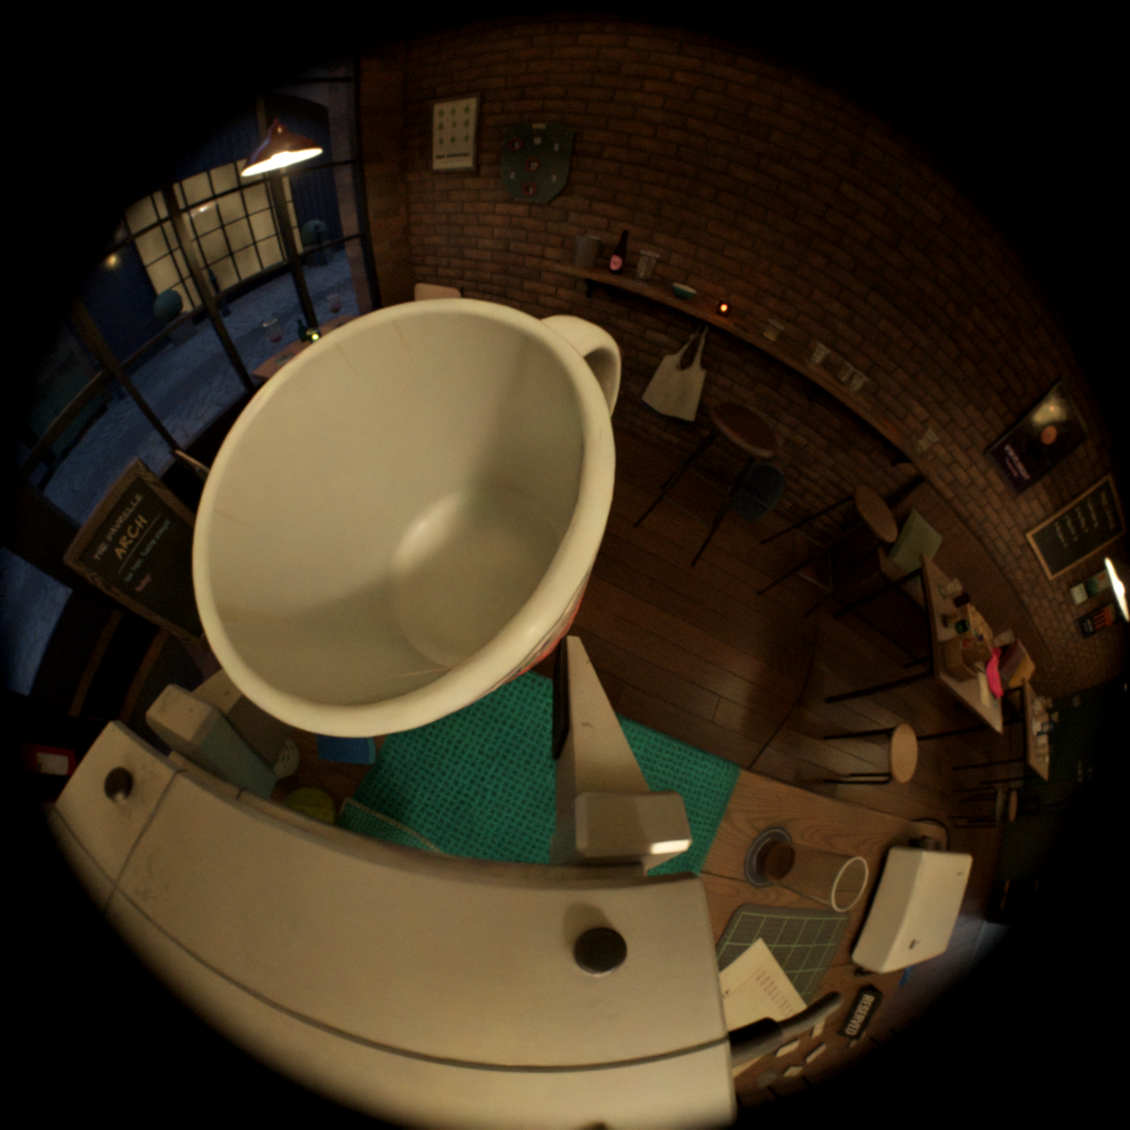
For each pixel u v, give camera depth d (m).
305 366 0.050
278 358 1.022
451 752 0.330
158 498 0.677
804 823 0.329
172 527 0.769
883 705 1.492
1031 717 0.776
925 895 0.178
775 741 1.339
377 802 0.289
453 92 0.467
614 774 0.058
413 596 0.126
